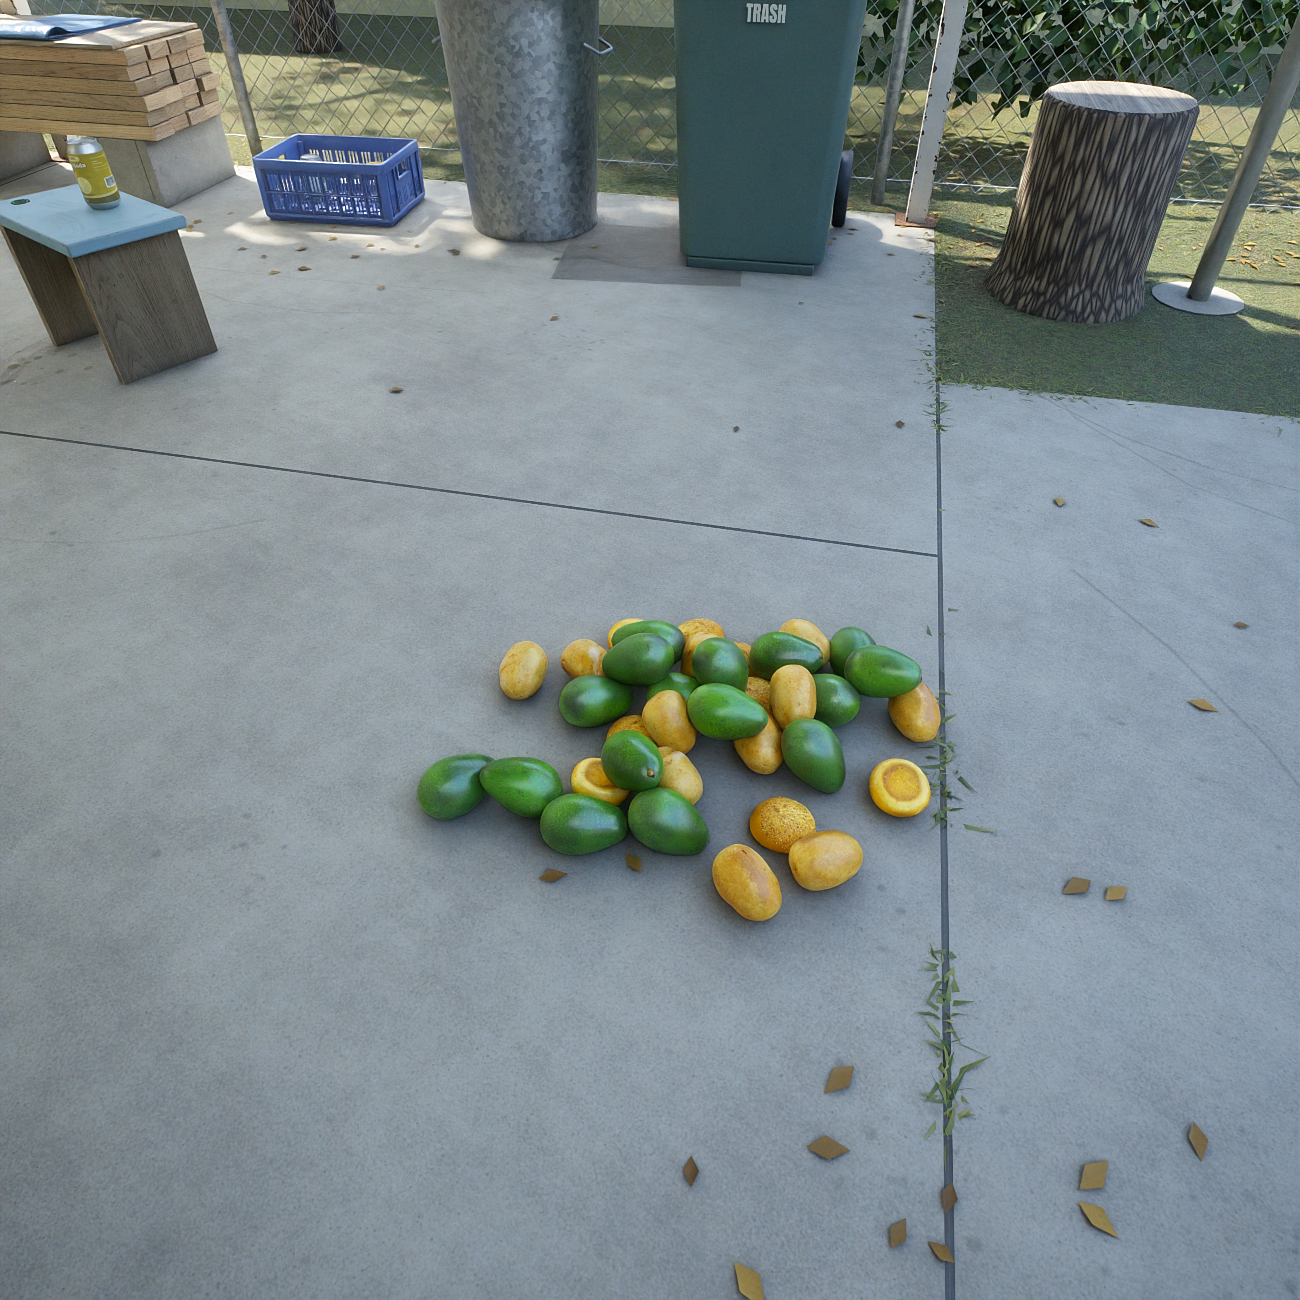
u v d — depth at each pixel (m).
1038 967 0.943
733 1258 0.749
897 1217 0.772
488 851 1.045
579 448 1.727
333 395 1.882
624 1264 0.745
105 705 1.215
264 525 1.530
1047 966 0.944
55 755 1.149
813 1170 0.798
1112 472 1.675
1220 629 1.346
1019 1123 0.829
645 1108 0.836
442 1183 0.789
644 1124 0.826
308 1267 0.742
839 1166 0.801
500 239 2.601
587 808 1.012
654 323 2.168
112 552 1.471
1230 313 2.227
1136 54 2.997
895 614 1.367
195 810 1.086
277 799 1.099
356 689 1.240
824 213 2.298
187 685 1.244
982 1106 0.839
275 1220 0.767
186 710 1.209
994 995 0.920
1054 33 2.902
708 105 2.172
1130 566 1.460
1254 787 1.123
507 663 1.207
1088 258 2.116
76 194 1.930
